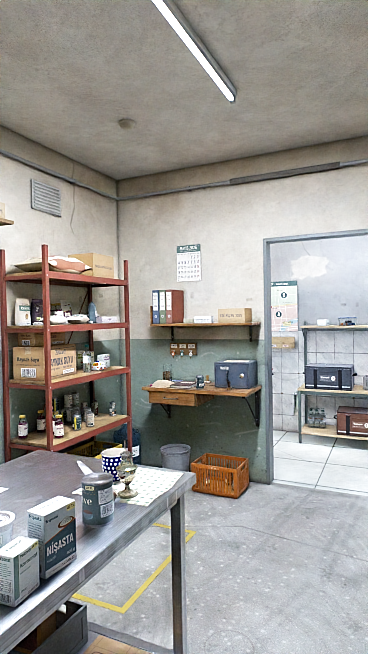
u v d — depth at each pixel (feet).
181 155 12.184
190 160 12.591
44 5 6.240
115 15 6.476
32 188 10.887
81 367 12.051
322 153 11.550
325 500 11.289
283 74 8.162
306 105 9.397
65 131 10.468
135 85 8.448
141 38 7.023
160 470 5.303
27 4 6.214
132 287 14.167
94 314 11.349
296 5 6.341
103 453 5.045
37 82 8.271
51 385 9.541
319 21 6.698
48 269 9.488
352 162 11.077
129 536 3.873
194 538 9.496
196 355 13.270
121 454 4.543
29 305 10.298
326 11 6.479
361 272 16.609
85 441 12.759
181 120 10.001
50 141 11.042
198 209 13.104
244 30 6.876
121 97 8.899
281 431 17.995
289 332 17.828
